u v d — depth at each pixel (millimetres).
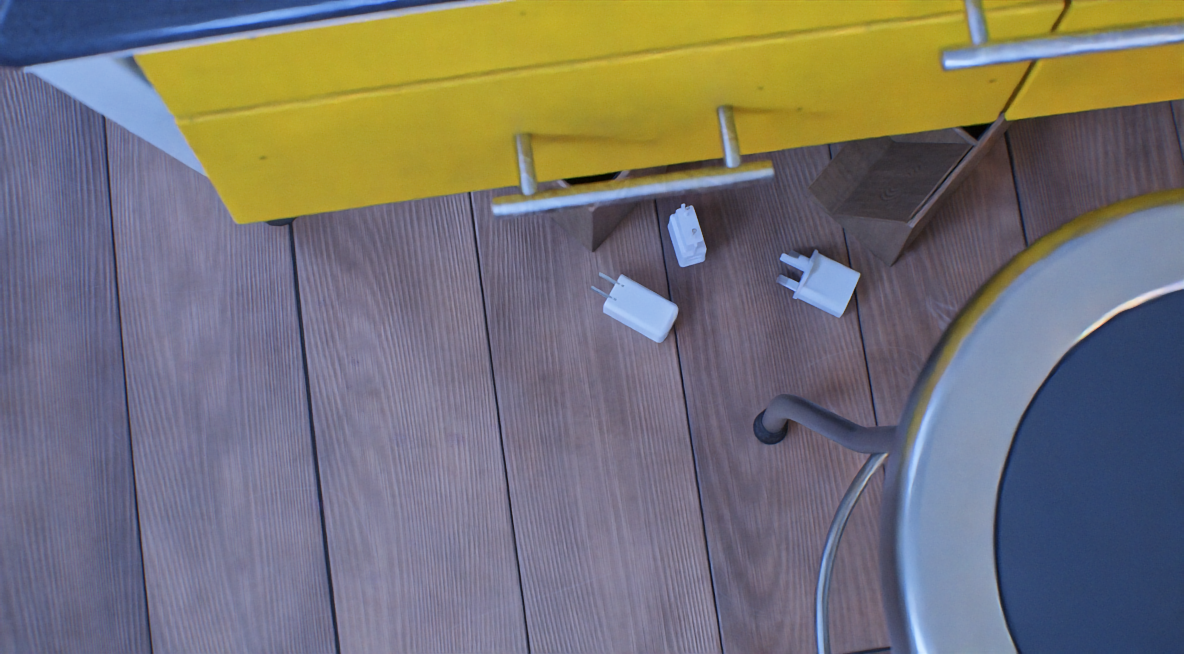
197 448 1590
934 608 931
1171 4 1000
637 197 1056
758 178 1057
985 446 949
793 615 1561
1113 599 937
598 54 964
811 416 1433
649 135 1098
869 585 1566
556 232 1628
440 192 1145
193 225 1630
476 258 1624
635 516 1578
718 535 1575
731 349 1607
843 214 1603
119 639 1556
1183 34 919
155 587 1565
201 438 1592
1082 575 939
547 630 1558
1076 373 961
